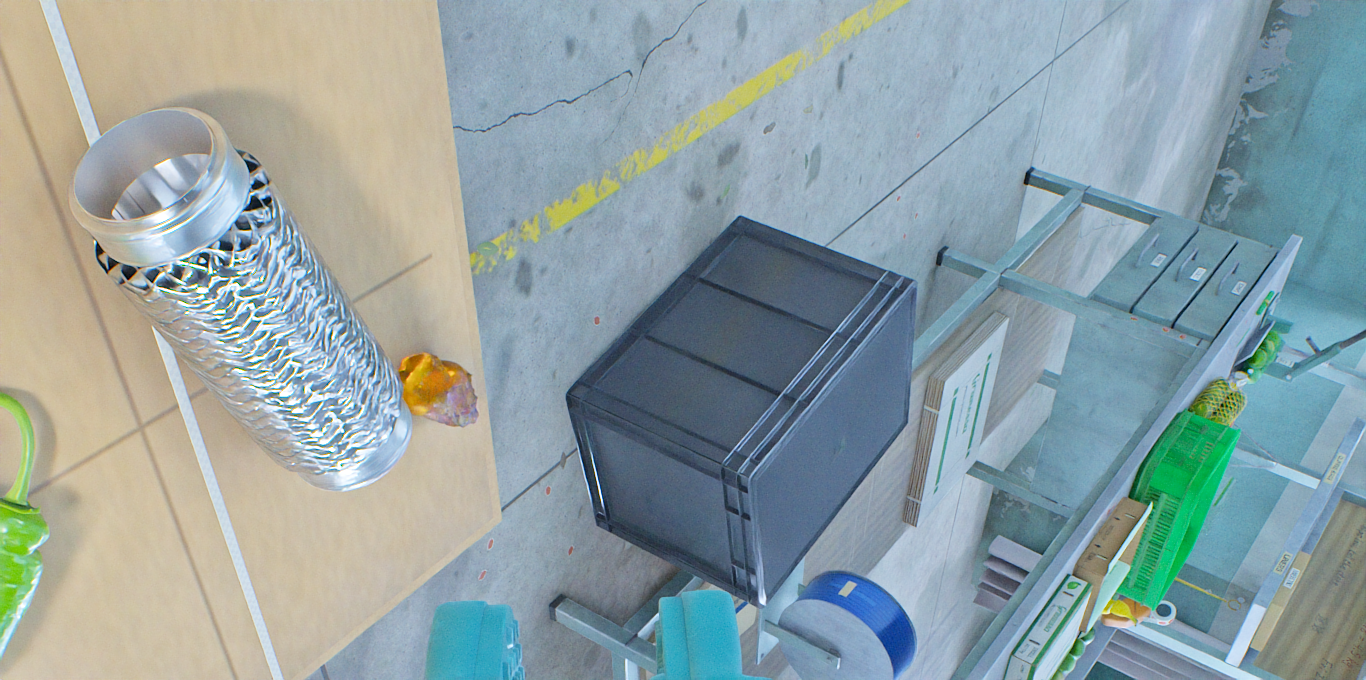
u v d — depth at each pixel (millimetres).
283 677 802
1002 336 3653
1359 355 6170
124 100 546
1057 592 2751
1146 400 3584
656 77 2179
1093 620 2966
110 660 677
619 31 2043
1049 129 4028
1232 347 3460
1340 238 6346
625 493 2517
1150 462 2977
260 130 610
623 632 2617
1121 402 3633
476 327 812
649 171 2284
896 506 3671
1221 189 6528
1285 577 3487
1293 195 6346
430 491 846
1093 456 3802
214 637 735
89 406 598
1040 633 2667
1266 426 5760
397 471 808
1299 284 6586
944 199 3537
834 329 2412
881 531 3654
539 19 1877
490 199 1959
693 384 2355
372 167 680
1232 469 5543
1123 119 4677
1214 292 3544
